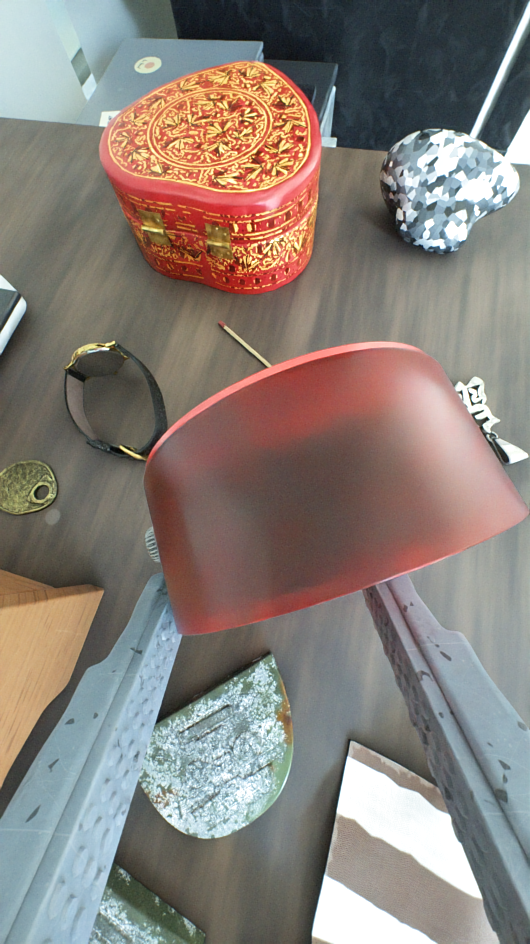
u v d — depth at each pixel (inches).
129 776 2.47
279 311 7.93
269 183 6.09
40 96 20.59
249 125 6.64
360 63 18.36
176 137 6.67
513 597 5.74
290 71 17.53
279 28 17.89
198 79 7.24
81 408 7.19
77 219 9.38
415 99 19.15
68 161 10.20
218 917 4.73
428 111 19.49
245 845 4.95
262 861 4.89
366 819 4.79
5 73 18.46
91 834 2.03
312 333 7.68
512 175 6.86
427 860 4.43
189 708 5.24
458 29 16.44
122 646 3.11
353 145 21.93
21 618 4.28
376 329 7.60
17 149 10.56
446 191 7.03
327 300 7.94
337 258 8.32
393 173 7.31
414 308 7.71
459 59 17.34
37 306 8.48
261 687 5.31
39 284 8.71
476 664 2.45
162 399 6.95
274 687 5.32
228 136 6.58
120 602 6.13
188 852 4.97
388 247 8.32
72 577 6.33
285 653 5.70
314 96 16.39
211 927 4.70
